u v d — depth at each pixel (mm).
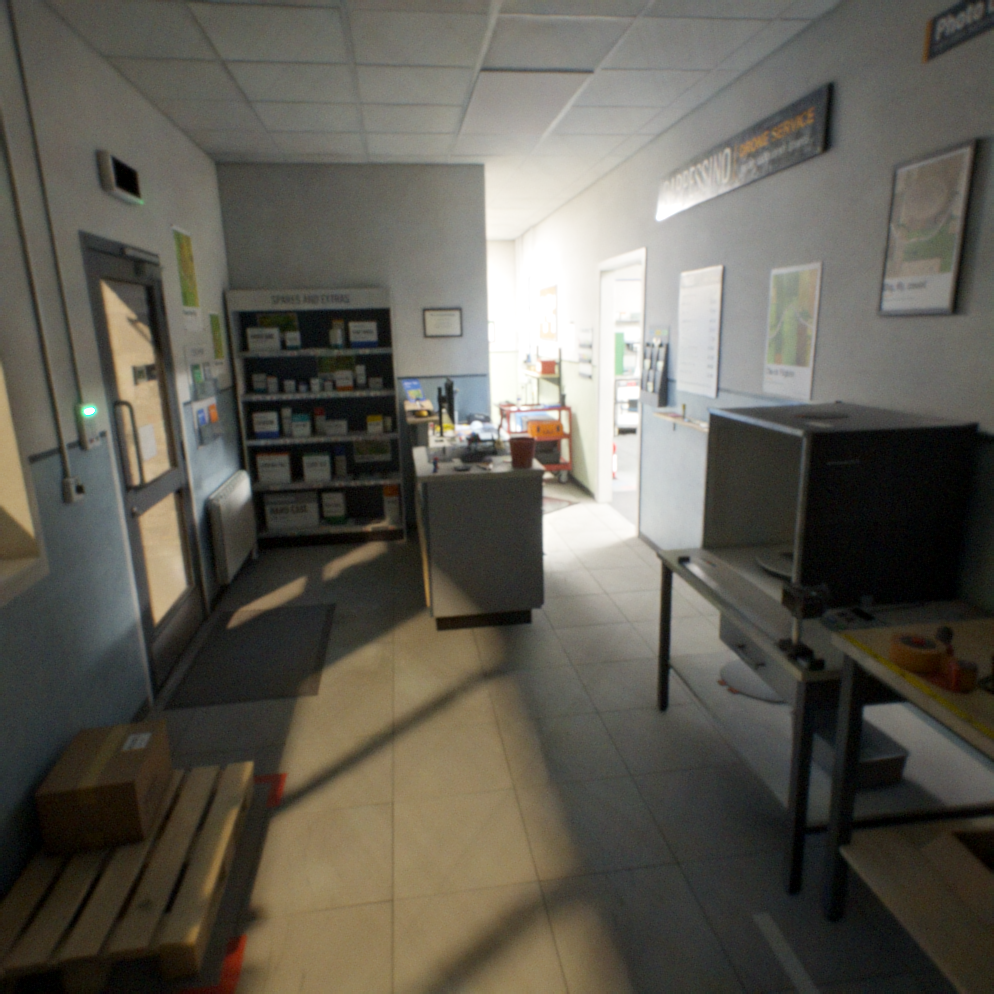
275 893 2187
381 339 5618
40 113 2585
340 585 4772
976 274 2272
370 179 5355
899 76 2562
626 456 9049
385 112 4096
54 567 2468
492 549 3910
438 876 2234
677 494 4797
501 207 7484
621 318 10687
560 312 7820
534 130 4512
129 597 3106
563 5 2792
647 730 2989
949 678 1567
